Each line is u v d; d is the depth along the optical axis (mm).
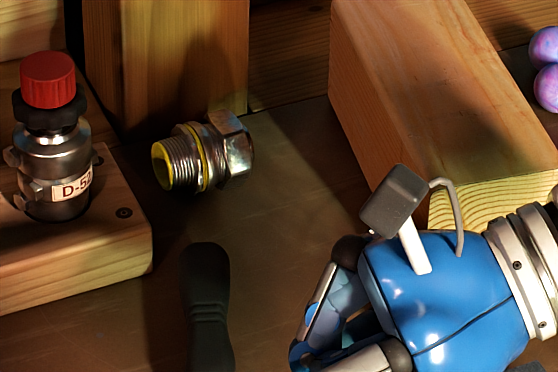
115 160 1023
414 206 639
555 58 1114
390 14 1026
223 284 895
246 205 996
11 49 1101
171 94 1035
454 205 664
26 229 908
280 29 1159
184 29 1010
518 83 1126
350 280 705
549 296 694
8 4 1080
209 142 977
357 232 984
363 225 989
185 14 1003
